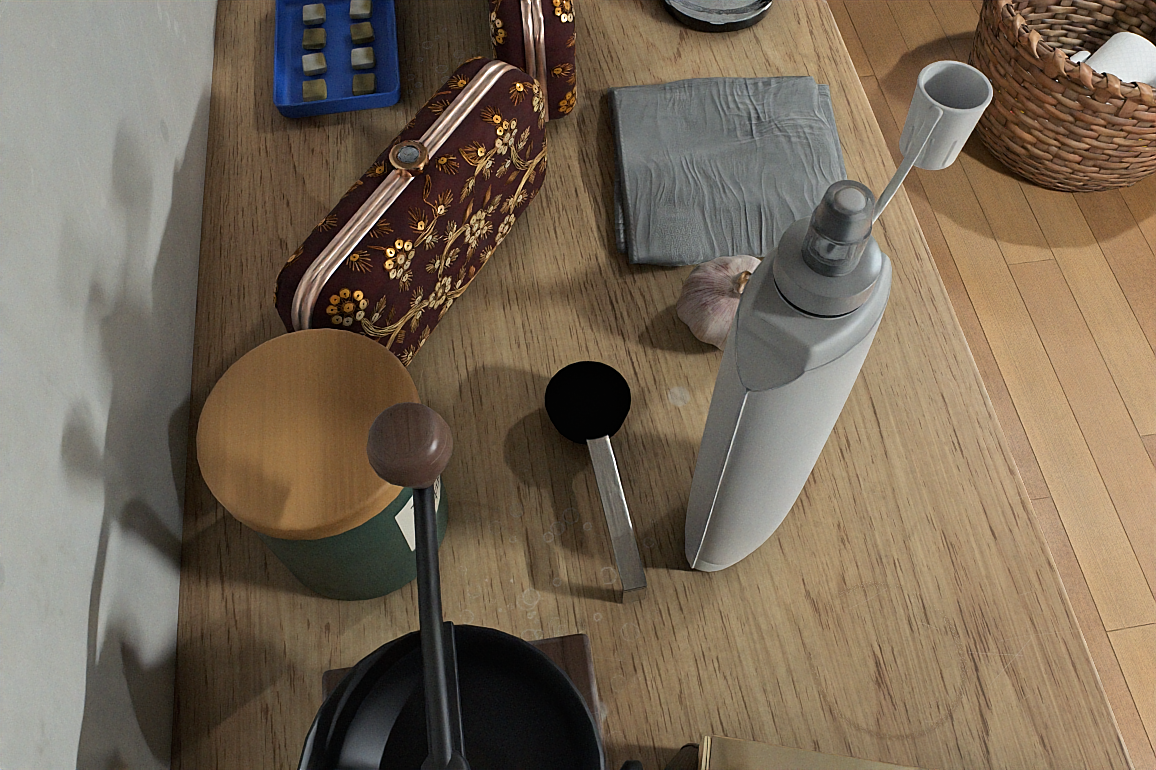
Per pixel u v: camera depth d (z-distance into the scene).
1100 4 1.778
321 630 0.467
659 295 0.562
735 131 0.616
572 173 0.609
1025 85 1.542
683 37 0.669
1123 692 1.288
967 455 0.509
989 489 0.499
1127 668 1.304
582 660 0.382
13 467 0.338
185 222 0.562
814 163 0.598
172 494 0.486
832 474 0.504
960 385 0.530
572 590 0.476
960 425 0.517
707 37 0.669
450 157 0.488
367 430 0.394
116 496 0.419
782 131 0.610
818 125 0.613
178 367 0.519
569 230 0.586
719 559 0.458
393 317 0.488
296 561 0.425
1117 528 1.404
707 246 0.571
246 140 0.627
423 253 0.486
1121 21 1.781
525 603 0.473
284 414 0.398
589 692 0.376
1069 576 1.370
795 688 0.451
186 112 0.590
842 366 0.312
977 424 0.518
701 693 0.450
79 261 0.413
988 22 1.584
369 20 0.680
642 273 0.570
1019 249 1.658
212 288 0.569
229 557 0.486
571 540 0.488
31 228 0.374
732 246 0.570
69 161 0.415
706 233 0.572
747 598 0.472
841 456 0.509
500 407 0.527
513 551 0.486
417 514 0.343
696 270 0.532
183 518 0.497
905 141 0.329
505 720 0.358
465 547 0.487
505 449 0.514
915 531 0.488
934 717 0.443
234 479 0.384
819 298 0.291
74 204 0.415
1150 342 1.562
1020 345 1.562
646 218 0.578
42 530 0.352
